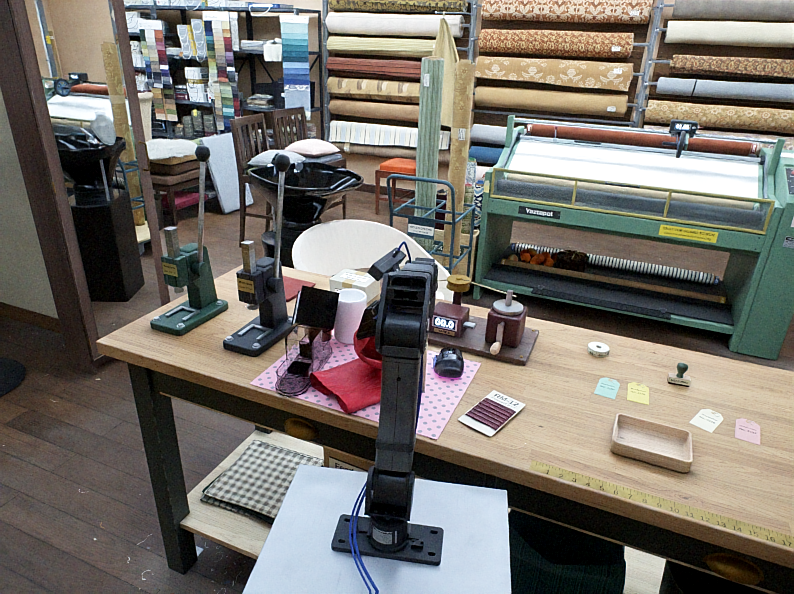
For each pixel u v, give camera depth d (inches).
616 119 205.12
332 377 53.04
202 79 248.21
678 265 185.00
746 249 123.80
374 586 35.08
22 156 99.35
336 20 223.87
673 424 49.55
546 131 157.12
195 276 62.40
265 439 86.48
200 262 61.46
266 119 263.79
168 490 68.30
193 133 258.40
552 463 44.47
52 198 100.43
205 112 254.99
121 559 76.42
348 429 49.49
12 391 110.18
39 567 74.88
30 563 75.39
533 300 156.51
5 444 96.36
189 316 62.55
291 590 35.29
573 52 195.68
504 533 39.90
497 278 154.48
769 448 47.01
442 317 60.54
